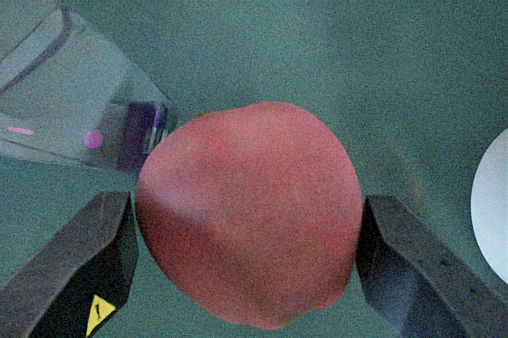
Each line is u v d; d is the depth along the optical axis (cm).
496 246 17.4
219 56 17.9
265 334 17.6
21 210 16.7
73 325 11.0
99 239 11.6
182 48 17.7
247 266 11.3
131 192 17.2
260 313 11.8
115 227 12.0
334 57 18.4
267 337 17.6
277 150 11.6
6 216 16.6
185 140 12.2
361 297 18.1
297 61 18.2
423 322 11.3
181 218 11.7
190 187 11.5
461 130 19.0
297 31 18.3
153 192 12.4
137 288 17.1
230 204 11.1
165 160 12.4
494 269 18.5
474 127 19.1
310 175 11.6
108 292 12.1
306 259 11.6
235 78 17.9
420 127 18.8
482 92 19.2
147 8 17.6
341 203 11.9
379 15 18.8
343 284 12.4
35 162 16.8
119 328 16.9
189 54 17.7
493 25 19.4
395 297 12.2
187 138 12.2
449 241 18.7
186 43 17.7
